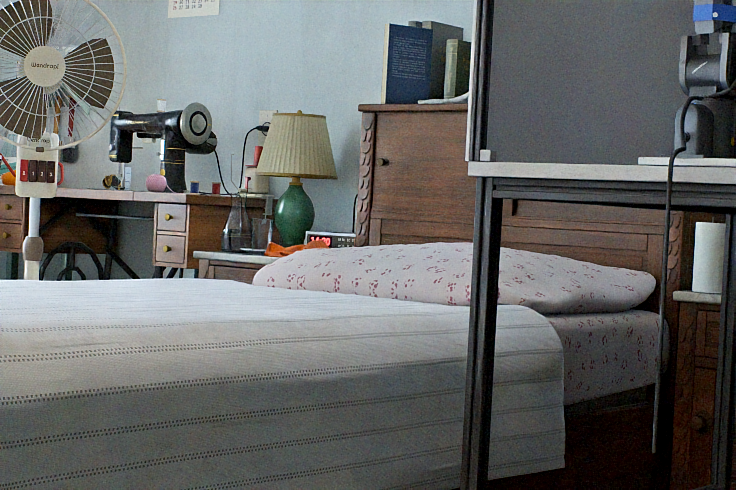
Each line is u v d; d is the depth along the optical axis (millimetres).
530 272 2943
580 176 2057
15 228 4571
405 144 3658
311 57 4346
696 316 3068
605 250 3284
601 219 3311
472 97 2180
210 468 1999
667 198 1927
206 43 4634
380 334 2319
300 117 4075
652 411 3093
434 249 3076
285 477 2113
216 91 4602
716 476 2890
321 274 3081
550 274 2968
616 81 2526
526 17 2288
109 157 4542
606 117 2506
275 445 2099
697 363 3065
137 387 1877
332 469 2190
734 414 2895
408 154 3651
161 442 1921
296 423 2129
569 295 2882
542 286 2896
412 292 2915
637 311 3126
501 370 2551
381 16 4175
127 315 2194
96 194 4286
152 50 4797
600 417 2914
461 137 3547
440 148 3587
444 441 2424
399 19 4133
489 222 2169
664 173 1973
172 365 1935
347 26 4257
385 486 2295
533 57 2311
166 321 2029
